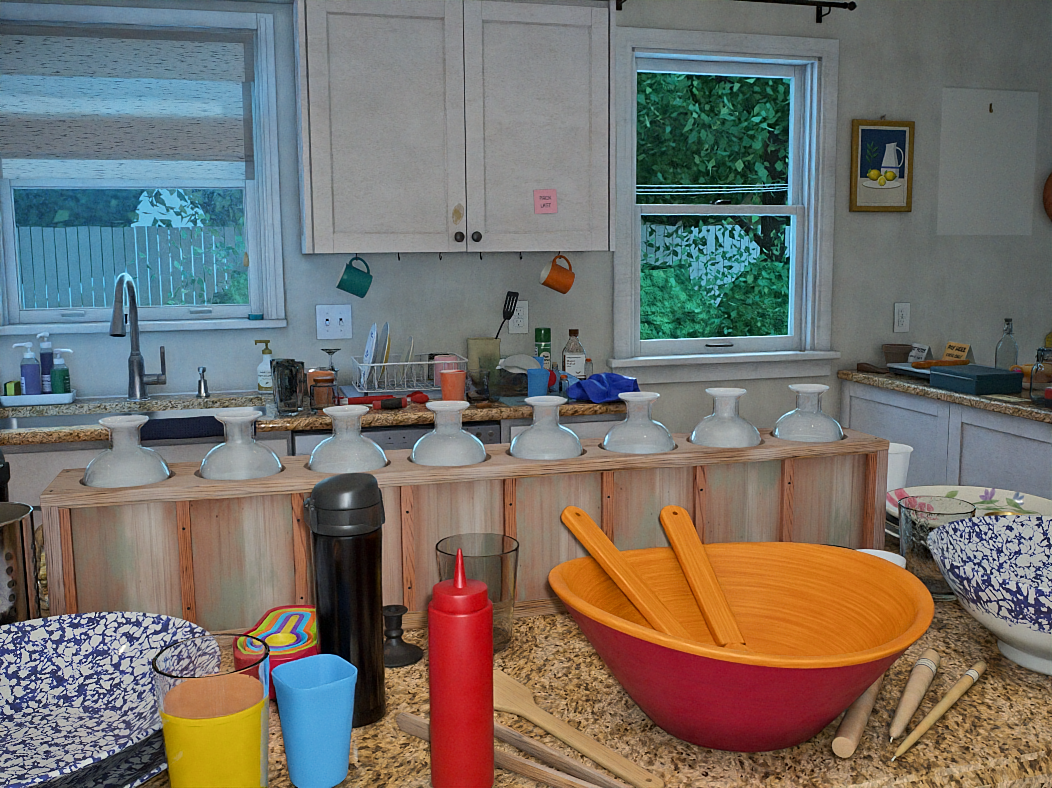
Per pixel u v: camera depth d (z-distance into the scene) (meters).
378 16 3.028
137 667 1.004
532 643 1.175
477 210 3.178
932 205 3.985
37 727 0.930
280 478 1.167
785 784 0.857
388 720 0.983
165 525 1.145
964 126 3.979
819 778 0.866
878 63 3.843
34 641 1.021
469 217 3.175
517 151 3.195
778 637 1.067
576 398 3.069
